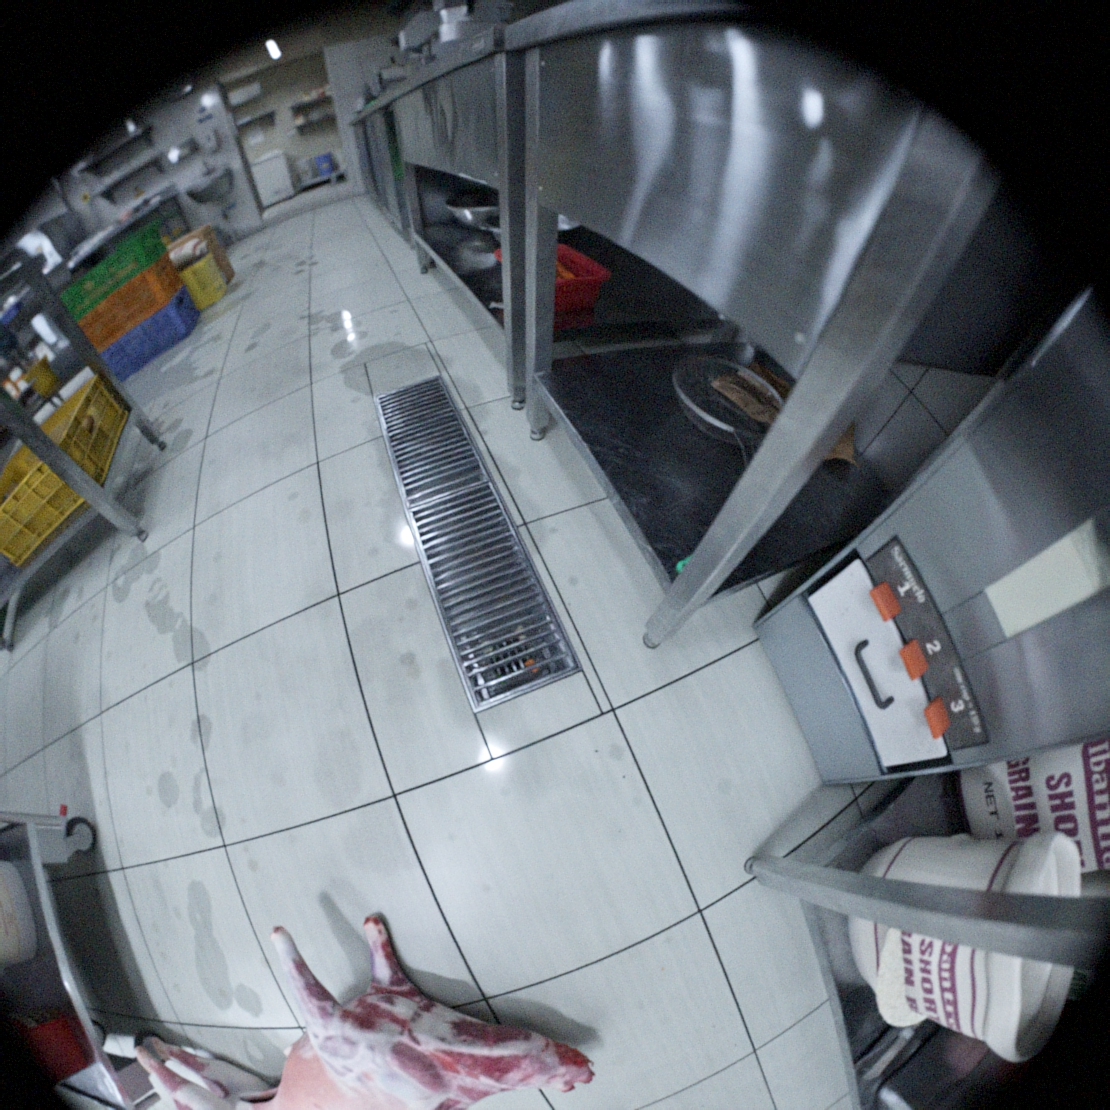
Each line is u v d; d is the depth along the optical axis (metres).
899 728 0.419
